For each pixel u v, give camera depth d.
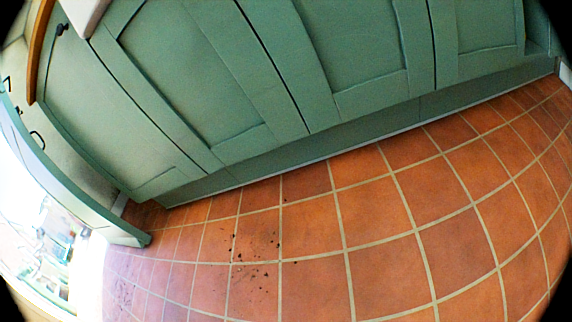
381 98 0.305
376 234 0.314
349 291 0.266
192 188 0.637
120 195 1.226
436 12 0.164
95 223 0.653
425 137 0.386
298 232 0.403
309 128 0.363
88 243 1.490
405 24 0.197
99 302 0.532
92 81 0.245
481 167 0.249
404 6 0.175
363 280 0.268
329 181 0.458
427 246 0.243
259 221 0.478
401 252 0.265
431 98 0.353
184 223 0.632
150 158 0.438
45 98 0.215
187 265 0.480
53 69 0.170
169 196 0.691
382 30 0.219
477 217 0.206
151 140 0.379
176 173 0.472
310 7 0.205
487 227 0.180
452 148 0.323
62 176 0.337
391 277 0.245
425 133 0.392
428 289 0.192
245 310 0.317
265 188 0.552
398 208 0.323
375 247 0.298
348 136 0.457
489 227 0.177
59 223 3.254
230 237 0.485
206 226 0.562
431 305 0.170
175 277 0.464
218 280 0.401
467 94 0.320
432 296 0.180
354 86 0.294
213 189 0.636
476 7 0.119
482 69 0.207
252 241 0.444
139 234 0.616
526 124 0.178
